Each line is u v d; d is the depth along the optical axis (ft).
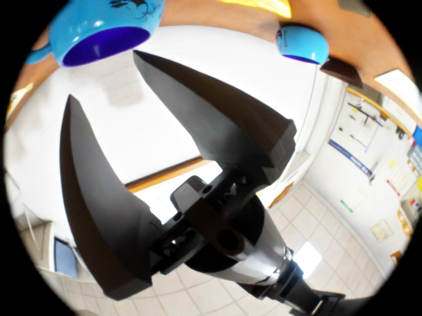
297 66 1.202
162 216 1.445
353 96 3.095
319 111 3.852
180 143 1.068
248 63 0.904
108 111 0.587
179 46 0.587
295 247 4.845
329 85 2.885
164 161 1.083
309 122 4.434
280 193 5.667
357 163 3.888
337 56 0.430
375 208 2.348
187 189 0.184
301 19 0.220
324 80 2.928
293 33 0.319
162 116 0.844
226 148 0.167
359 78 0.396
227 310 2.451
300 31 0.286
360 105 2.490
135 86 0.611
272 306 2.216
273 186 3.745
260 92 1.182
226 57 0.788
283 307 1.942
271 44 0.848
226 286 3.688
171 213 1.505
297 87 1.466
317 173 7.154
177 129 0.975
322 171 6.699
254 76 1.022
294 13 0.195
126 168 0.896
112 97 0.556
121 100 0.606
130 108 0.675
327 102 3.328
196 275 4.218
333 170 5.796
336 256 3.198
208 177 1.442
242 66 0.901
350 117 3.752
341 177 5.226
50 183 0.374
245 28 0.536
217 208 0.172
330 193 6.216
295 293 0.217
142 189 1.030
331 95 3.024
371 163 2.896
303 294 0.210
